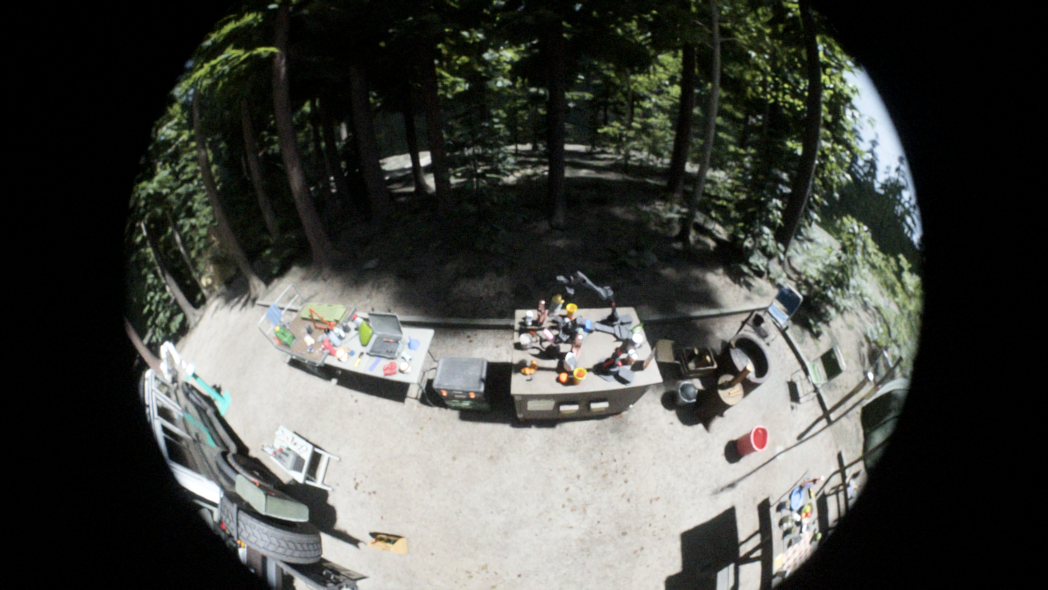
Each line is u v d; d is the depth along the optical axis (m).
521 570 0.757
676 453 1.511
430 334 2.045
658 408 1.976
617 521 1.085
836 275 1.710
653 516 1.034
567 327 1.232
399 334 1.940
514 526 1.144
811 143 1.640
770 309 2.373
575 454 1.709
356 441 1.627
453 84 2.490
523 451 1.765
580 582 0.597
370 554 0.608
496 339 2.905
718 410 1.545
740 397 1.433
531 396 1.504
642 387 1.478
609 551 0.837
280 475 0.862
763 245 4.252
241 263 3.124
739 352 2.089
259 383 1.750
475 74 2.489
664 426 1.791
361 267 4.104
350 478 1.256
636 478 1.407
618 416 1.979
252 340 2.379
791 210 2.981
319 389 2.031
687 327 2.855
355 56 2.396
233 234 2.707
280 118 1.990
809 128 1.487
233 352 1.974
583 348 1.669
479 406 1.950
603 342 1.702
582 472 1.551
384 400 2.108
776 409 1.409
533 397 1.517
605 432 1.861
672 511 1.014
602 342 1.702
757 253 3.408
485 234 3.808
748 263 3.912
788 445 0.920
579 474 1.535
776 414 1.356
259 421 1.274
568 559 0.831
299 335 2.026
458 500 1.327
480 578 0.660
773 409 1.433
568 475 1.541
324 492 0.996
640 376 1.423
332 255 4.415
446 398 1.915
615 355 1.390
